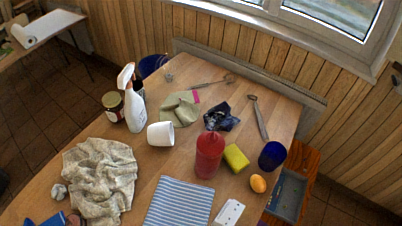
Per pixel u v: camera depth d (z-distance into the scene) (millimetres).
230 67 1122
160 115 816
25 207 500
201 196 602
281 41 938
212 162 540
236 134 775
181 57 1104
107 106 684
